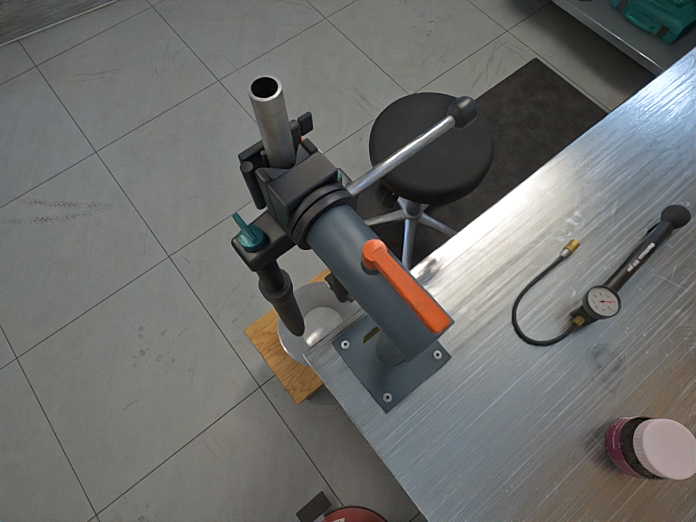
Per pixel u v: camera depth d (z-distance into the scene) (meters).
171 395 1.462
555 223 0.681
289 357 1.205
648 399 0.583
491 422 0.576
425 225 1.547
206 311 1.568
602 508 0.537
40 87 1.963
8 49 2.051
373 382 0.587
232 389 1.467
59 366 1.503
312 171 0.435
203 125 1.872
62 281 1.618
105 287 1.607
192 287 1.602
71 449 1.405
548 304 0.633
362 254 0.389
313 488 1.354
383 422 0.578
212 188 1.756
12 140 1.858
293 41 2.043
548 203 0.694
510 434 0.570
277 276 0.644
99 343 1.531
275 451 1.394
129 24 2.099
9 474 1.381
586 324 0.610
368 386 0.585
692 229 0.674
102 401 1.459
